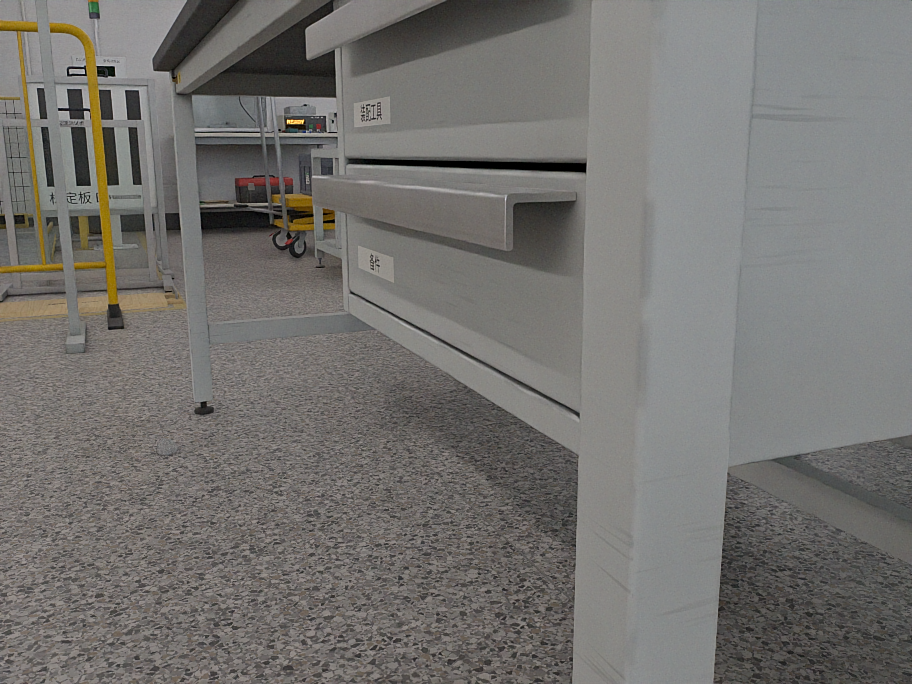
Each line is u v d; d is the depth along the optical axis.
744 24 0.267
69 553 1.262
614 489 0.301
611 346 0.294
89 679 0.959
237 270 4.311
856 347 0.383
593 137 0.293
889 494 1.460
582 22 0.348
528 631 1.049
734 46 0.268
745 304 0.354
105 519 1.379
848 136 0.357
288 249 5.240
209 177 6.662
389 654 1.003
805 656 0.994
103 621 1.078
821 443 0.387
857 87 0.354
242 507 1.422
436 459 1.639
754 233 0.348
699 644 0.313
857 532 0.936
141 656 1.002
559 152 0.375
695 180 0.272
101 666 0.983
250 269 4.345
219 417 1.909
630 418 0.287
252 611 1.099
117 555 1.255
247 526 1.350
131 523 1.363
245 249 5.254
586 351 0.310
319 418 1.897
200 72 1.362
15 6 5.946
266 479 1.544
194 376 1.906
